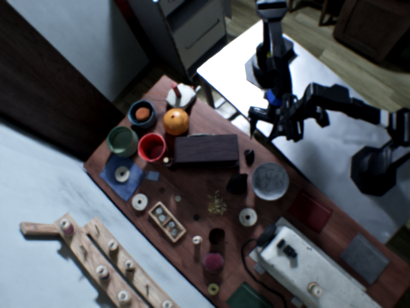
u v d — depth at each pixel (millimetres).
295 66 1137
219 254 883
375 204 891
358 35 1535
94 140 1292
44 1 1141
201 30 1565
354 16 1442
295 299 782
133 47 1836
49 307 335
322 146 1012
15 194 523
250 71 1178
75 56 1519
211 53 1875
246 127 1773
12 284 317
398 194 875
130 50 1834
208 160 870
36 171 718
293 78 1124
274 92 762
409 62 1572
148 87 2066
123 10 1845
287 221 865
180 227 938
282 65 735
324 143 1013
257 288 829
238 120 1801
